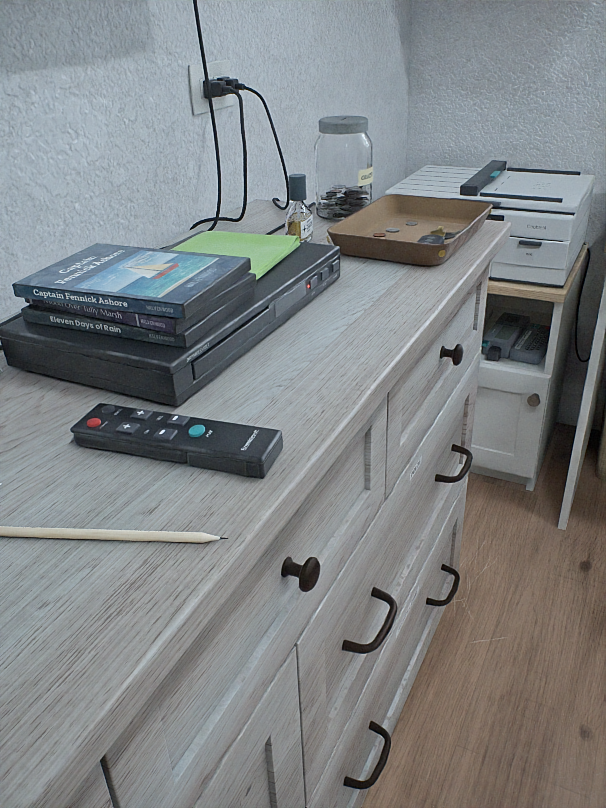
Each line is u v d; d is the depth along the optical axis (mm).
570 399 2135
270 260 809
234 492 514
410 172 2046
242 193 1277
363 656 910
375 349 716
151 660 388
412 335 743
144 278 667
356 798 1027
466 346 1102
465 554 1684
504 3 1743
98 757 359
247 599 562
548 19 1717
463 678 1378
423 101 1938
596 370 1523
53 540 474
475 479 1944
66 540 474
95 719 354
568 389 2126
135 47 958
